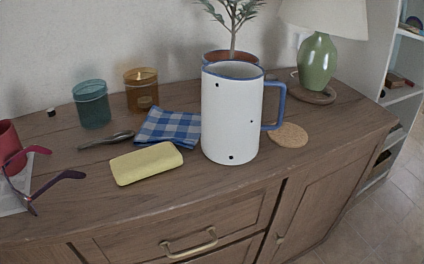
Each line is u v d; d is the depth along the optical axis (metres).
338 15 0.488
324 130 0.563
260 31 0.806
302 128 0.552
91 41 0.581
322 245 1.161
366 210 1.349
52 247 0.310
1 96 0.504
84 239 0.334
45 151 0.419
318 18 0.507
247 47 0.821
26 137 0.475
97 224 0.317
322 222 0.830
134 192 0.380
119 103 0.629
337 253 1.106
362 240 1.157
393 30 0.655
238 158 0.441
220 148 0.433
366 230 1.215
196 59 0.764
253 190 0.432
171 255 0.409
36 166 0.399
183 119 0.565
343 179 0.680
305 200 0.615
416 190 1.457
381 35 0.711
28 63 0.512
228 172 0.434
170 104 0.632
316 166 0.528
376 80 0.792
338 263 1.051
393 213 1.299
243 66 0.443
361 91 0.874
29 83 0.542
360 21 0.499
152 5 0.607
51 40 0.519
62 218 0.312
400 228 1.184
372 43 0.761
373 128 0.584
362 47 0.812
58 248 0.317
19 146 0.376
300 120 0.596
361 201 1.421
